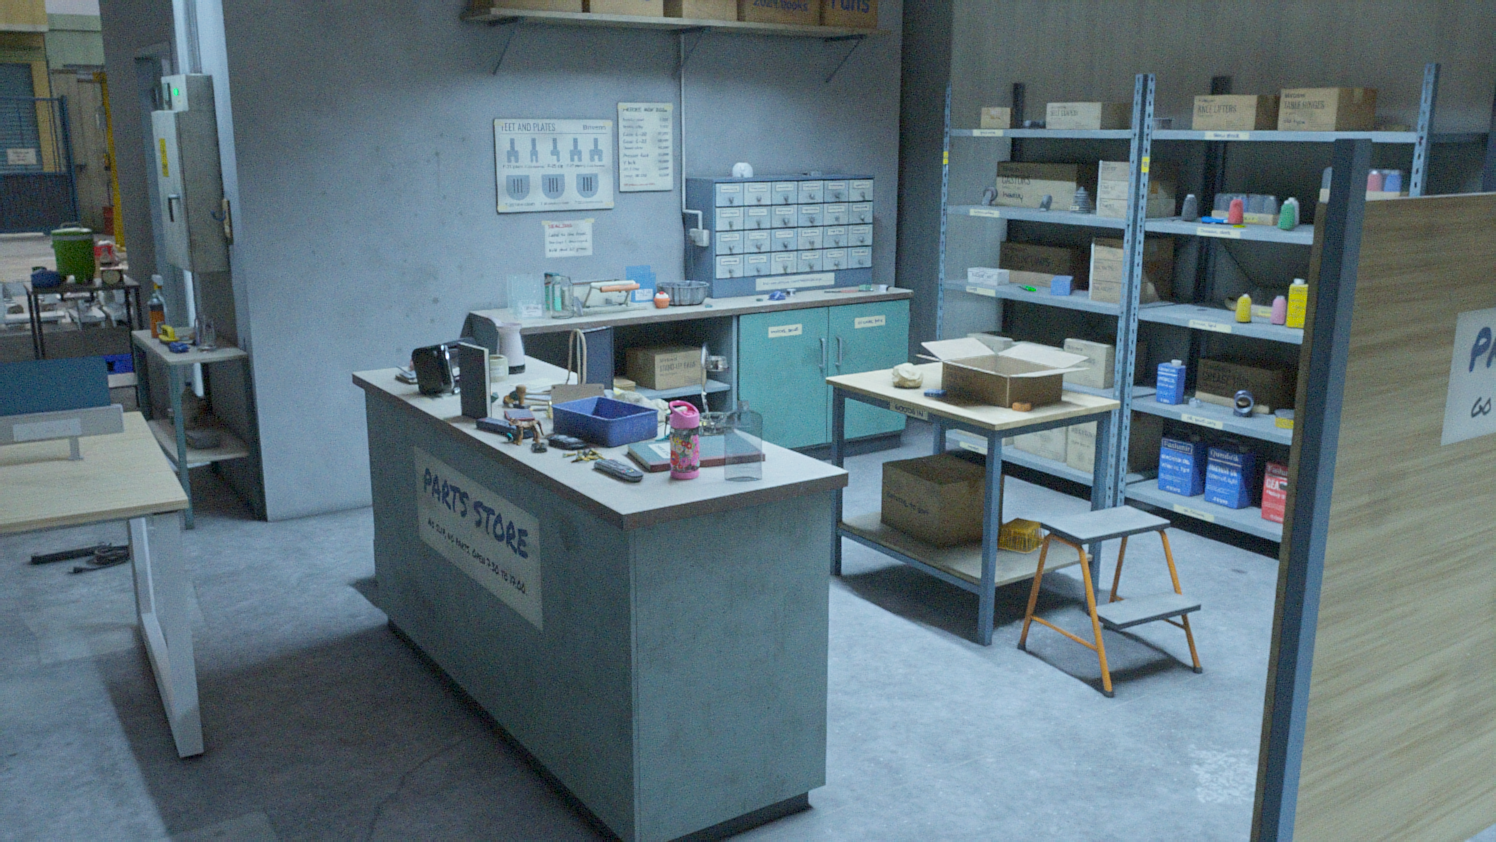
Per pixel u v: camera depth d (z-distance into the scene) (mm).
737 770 3084
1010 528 4574
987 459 4150
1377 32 4978
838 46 6800
